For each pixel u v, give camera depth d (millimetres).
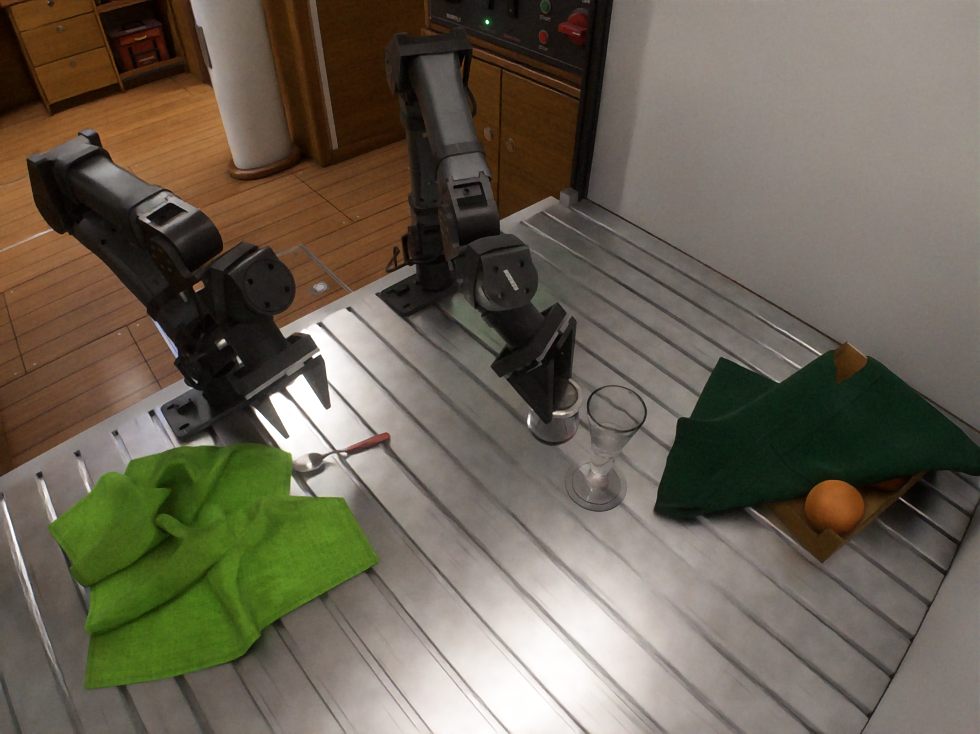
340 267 2228
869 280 855
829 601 637
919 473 665
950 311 776
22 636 578
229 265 557
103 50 3305
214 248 606
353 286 2149
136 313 2026
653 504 730
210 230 595
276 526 678
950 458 653
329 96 2589
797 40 765
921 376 856
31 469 738
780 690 569
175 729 529
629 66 1001
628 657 598
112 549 640
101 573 626
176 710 542
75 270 2202
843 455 721
